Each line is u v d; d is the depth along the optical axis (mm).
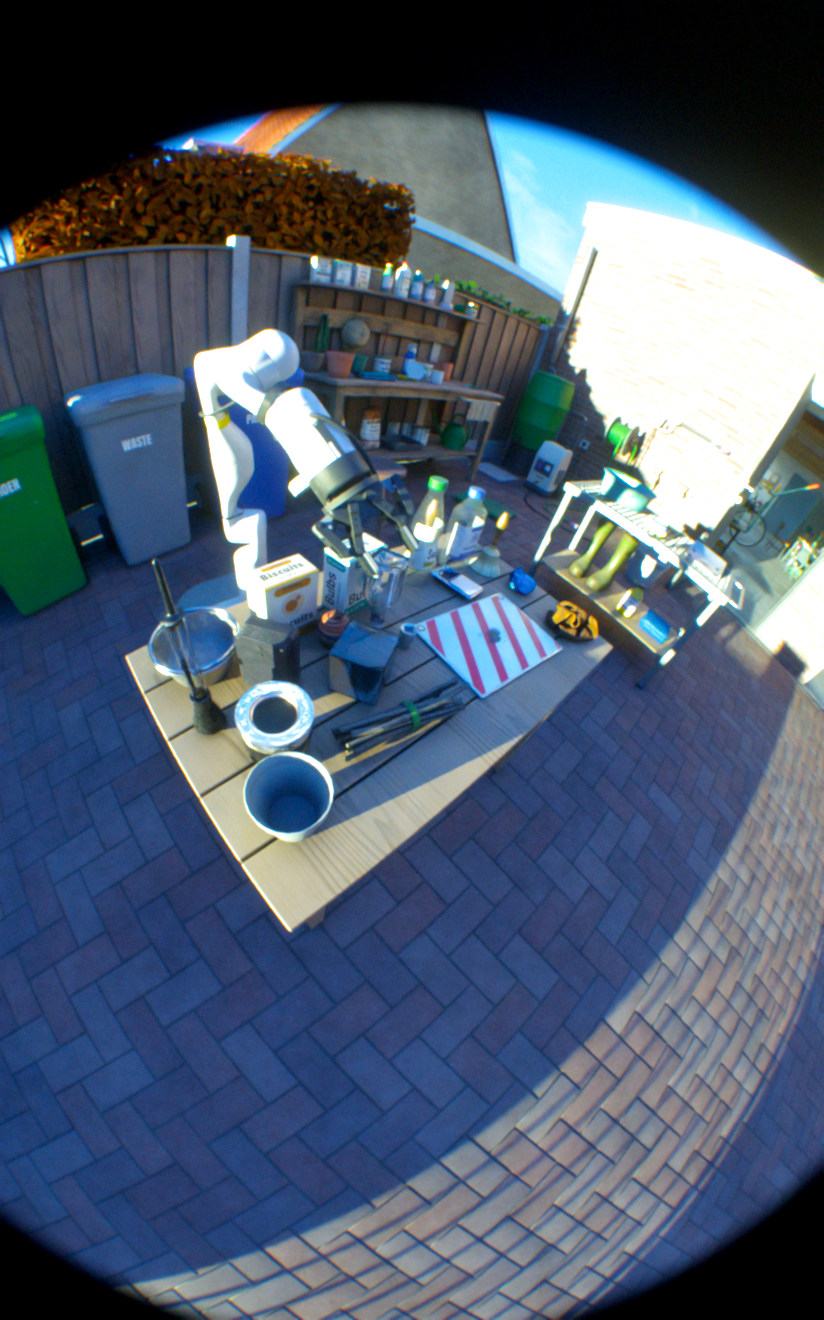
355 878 448
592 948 988
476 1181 573
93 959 754
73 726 1112
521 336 2354
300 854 453
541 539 2447
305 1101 671
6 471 841
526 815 1223
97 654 1296
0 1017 575
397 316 1753
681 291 1406
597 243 1514
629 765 1419
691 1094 698
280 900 418
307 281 1175
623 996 904
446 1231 478
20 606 1266
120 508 1326
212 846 1005
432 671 658
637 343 1981
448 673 662
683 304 1477
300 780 467
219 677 564
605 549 2643
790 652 2380
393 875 1049
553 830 1204
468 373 2464
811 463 4482
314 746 541
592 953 979
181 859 965
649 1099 703
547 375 2456
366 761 541
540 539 2449
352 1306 309
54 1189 347
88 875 874
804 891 1179
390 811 505
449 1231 478
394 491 444
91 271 688
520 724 626
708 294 1277
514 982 914
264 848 450
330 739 551
